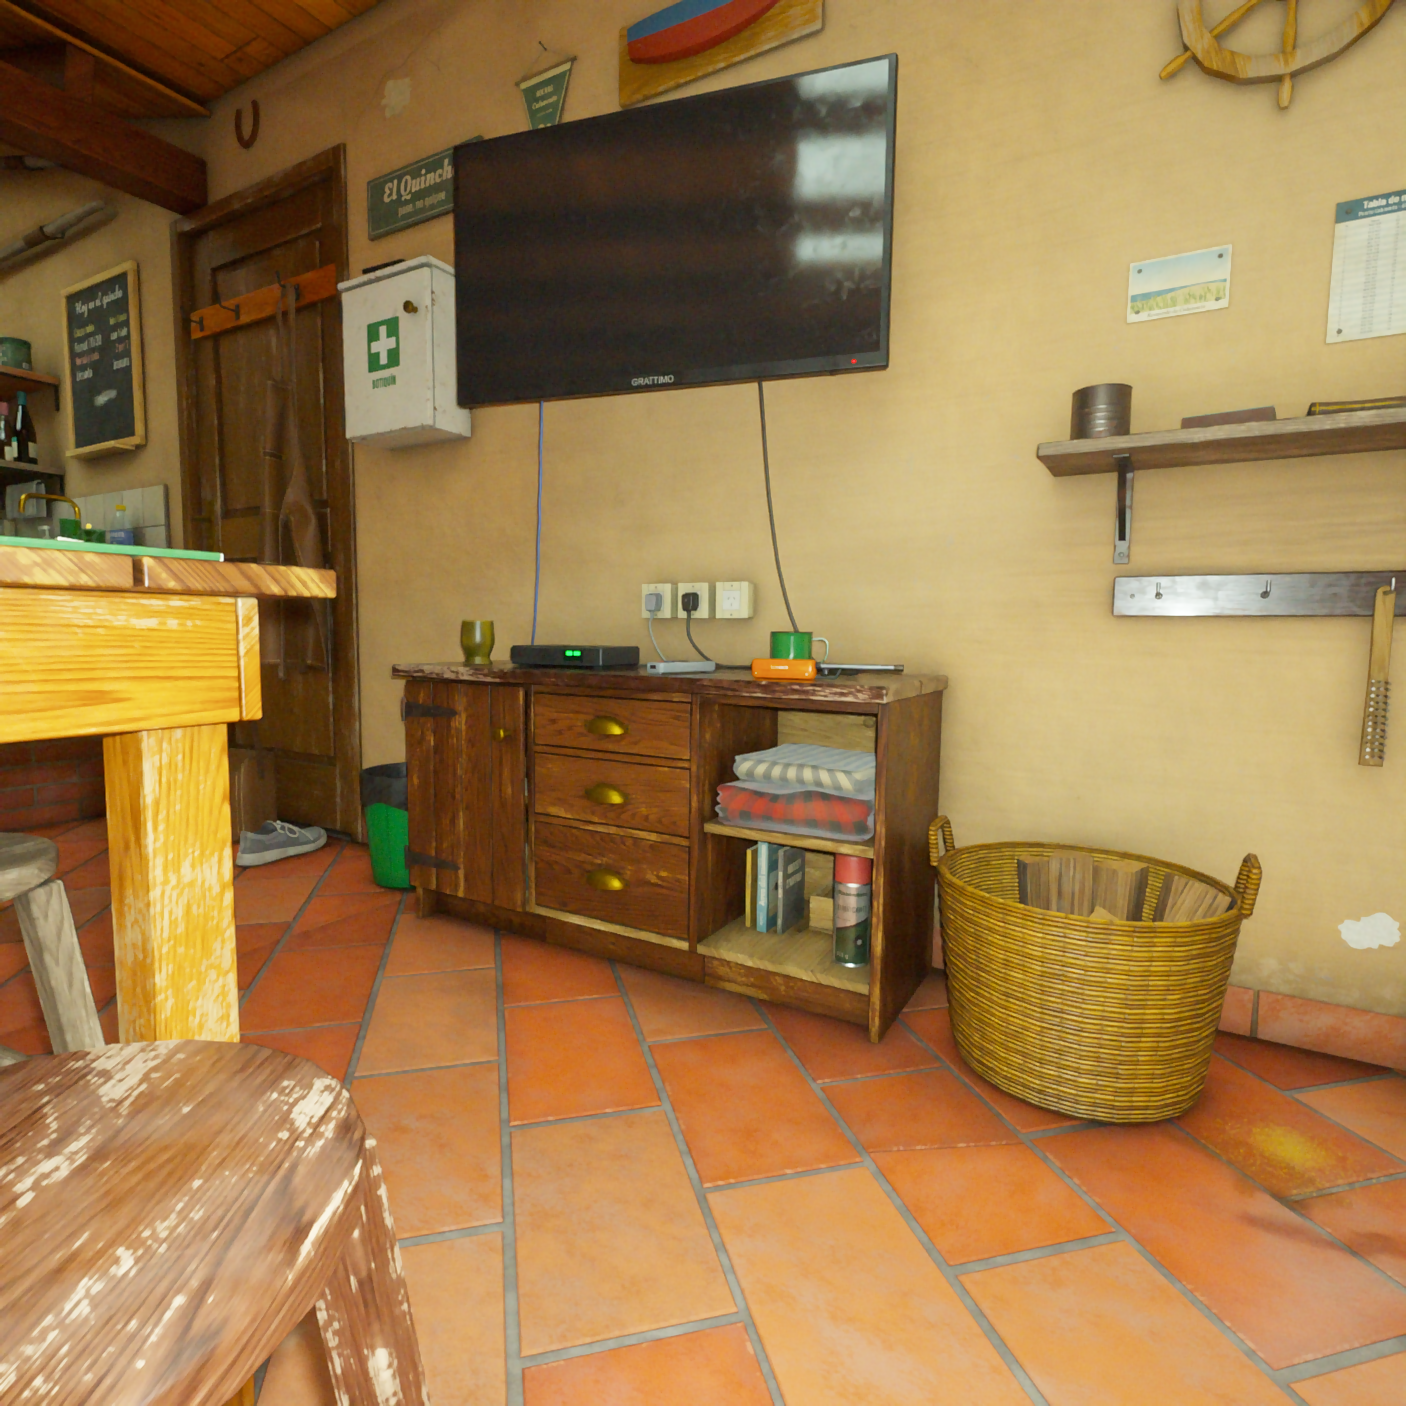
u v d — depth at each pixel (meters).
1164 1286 0.848
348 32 2.331
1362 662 1.268
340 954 1.684
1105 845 1.473
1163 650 1.405
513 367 1.711
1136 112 1.369
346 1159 0.354
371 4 2.259
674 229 1.576
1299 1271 0.870
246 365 2.756
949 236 1.535
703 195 1.553
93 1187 0.334
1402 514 1.231
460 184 1.716
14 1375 0.250
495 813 1.720
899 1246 0.899
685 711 1.483
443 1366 0.748
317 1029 1.370
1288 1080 1.244
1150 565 1.406
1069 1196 0.982
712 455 1.827
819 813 1.397
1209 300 1.334
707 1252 0.888
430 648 2.340
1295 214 1.271
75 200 3.186
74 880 2.151
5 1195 0.329
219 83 2.597
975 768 1.581
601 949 1.683
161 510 2.994
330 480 2.561
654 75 1.815
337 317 2.425
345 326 2.209
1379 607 1.227
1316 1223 0.945
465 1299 0.823
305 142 2.461
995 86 1.476
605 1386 0.729
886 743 1.295
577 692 1.609
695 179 1.555
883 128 1.440
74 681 0.544
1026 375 1.484
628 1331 0.788
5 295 3.552
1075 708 1.482
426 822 1.833
